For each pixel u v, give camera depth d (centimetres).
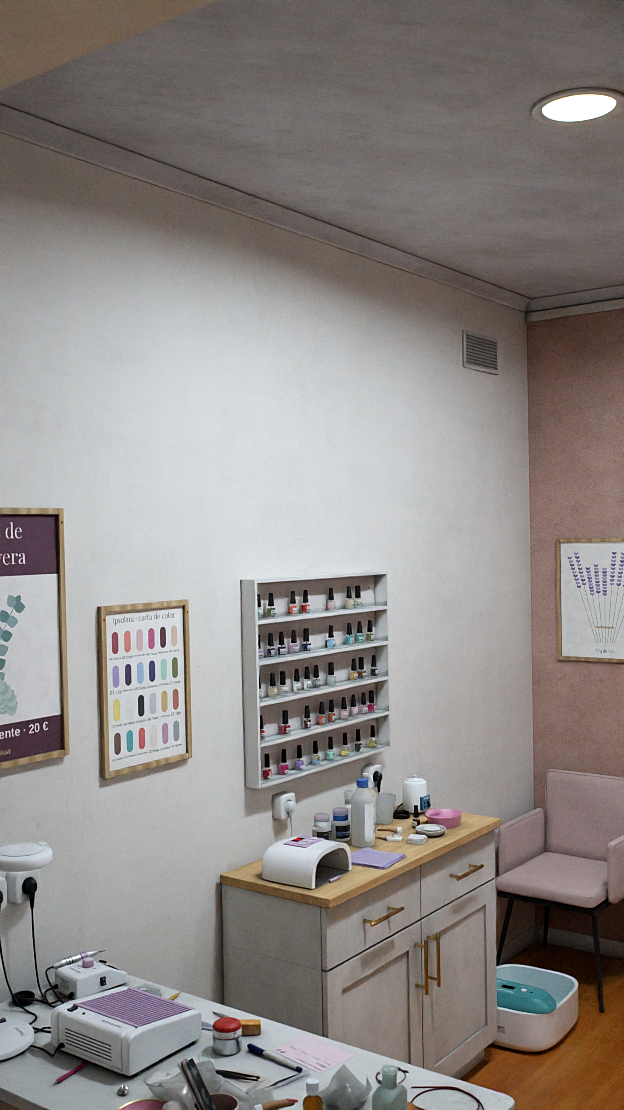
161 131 276.8
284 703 348.9
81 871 282.0
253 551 337.8
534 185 325.8
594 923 426.0
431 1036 345.7
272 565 345.2
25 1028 238.8
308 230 358.6
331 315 371.1
